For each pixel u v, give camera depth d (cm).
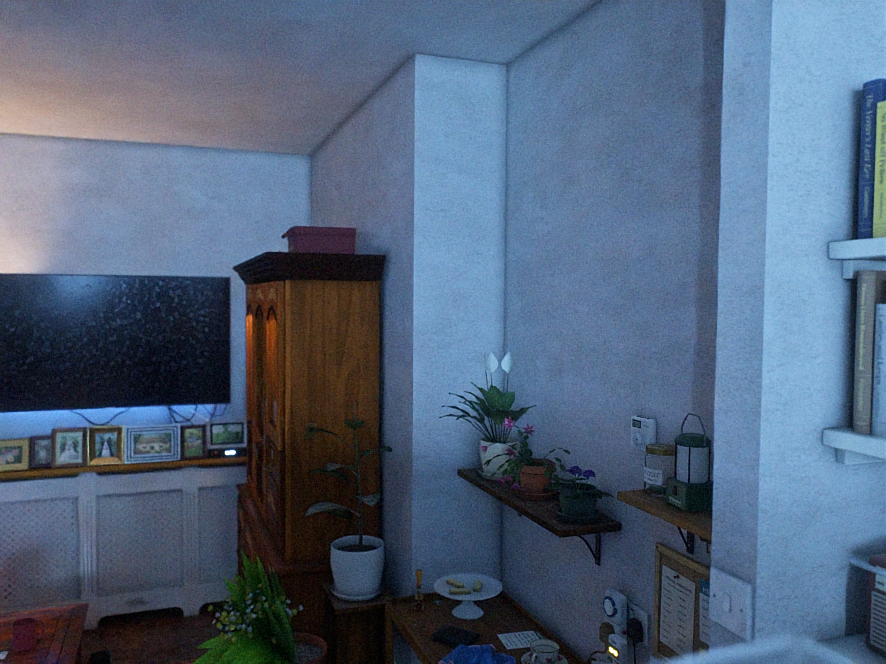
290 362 291.6
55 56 270.2
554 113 243.0
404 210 277.6
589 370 224.2
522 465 226.6
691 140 179.8
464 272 274.5
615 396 211.3
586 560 226.7
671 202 187.1
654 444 181.8
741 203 115.0
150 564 416.1
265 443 335.9
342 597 275.8
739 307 115.6
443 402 274.0
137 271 424.1
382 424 308.7
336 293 296.8
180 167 429.6
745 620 113.7
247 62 275.4
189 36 248.4
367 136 327.6
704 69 175.3
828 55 112.9
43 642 290.0
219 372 433.1
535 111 255.5
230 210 440.3
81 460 401.6
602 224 216.8
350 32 243.4
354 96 320.7
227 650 271.6
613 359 212.1
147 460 411.8
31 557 395.2
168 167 427.3
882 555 113.5
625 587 207.4
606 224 214.8
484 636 241.1
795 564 115.3
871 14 115.5
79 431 403.0
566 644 238.6
